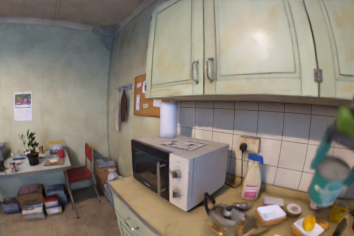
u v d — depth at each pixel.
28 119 1.374
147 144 0.770
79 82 1.928
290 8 0.340
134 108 1.678
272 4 0.384
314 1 0.267
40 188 1.347
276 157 0.706
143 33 1.534
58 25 1.450
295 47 0.369
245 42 0.492
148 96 0.934
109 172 2.059
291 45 0.375
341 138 0.140
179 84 0.751
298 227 0.360
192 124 1.109
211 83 0.616
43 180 1.547
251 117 0.803
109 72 2.287
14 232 0.654
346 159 0.425
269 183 0.730
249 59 0.492
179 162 0.595
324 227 0.330
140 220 0.559
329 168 0.185
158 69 0.856
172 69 0.775
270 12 0.398
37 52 1.326
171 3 0.749
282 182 0.676
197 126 1.078
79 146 2.023
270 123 0.727
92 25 1.812
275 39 0.410
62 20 1.432
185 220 0.546
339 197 0.428
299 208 0.469
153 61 0.895
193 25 0.659
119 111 2.007
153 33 0.879
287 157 0.662
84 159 2.092
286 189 0.646
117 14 1.651
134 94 1.660
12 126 1.183
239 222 0.397
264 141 0.755
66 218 1.265
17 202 1.017
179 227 0.501
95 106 2.183
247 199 0.674
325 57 0.298
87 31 1.843
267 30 0.424
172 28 0.758
